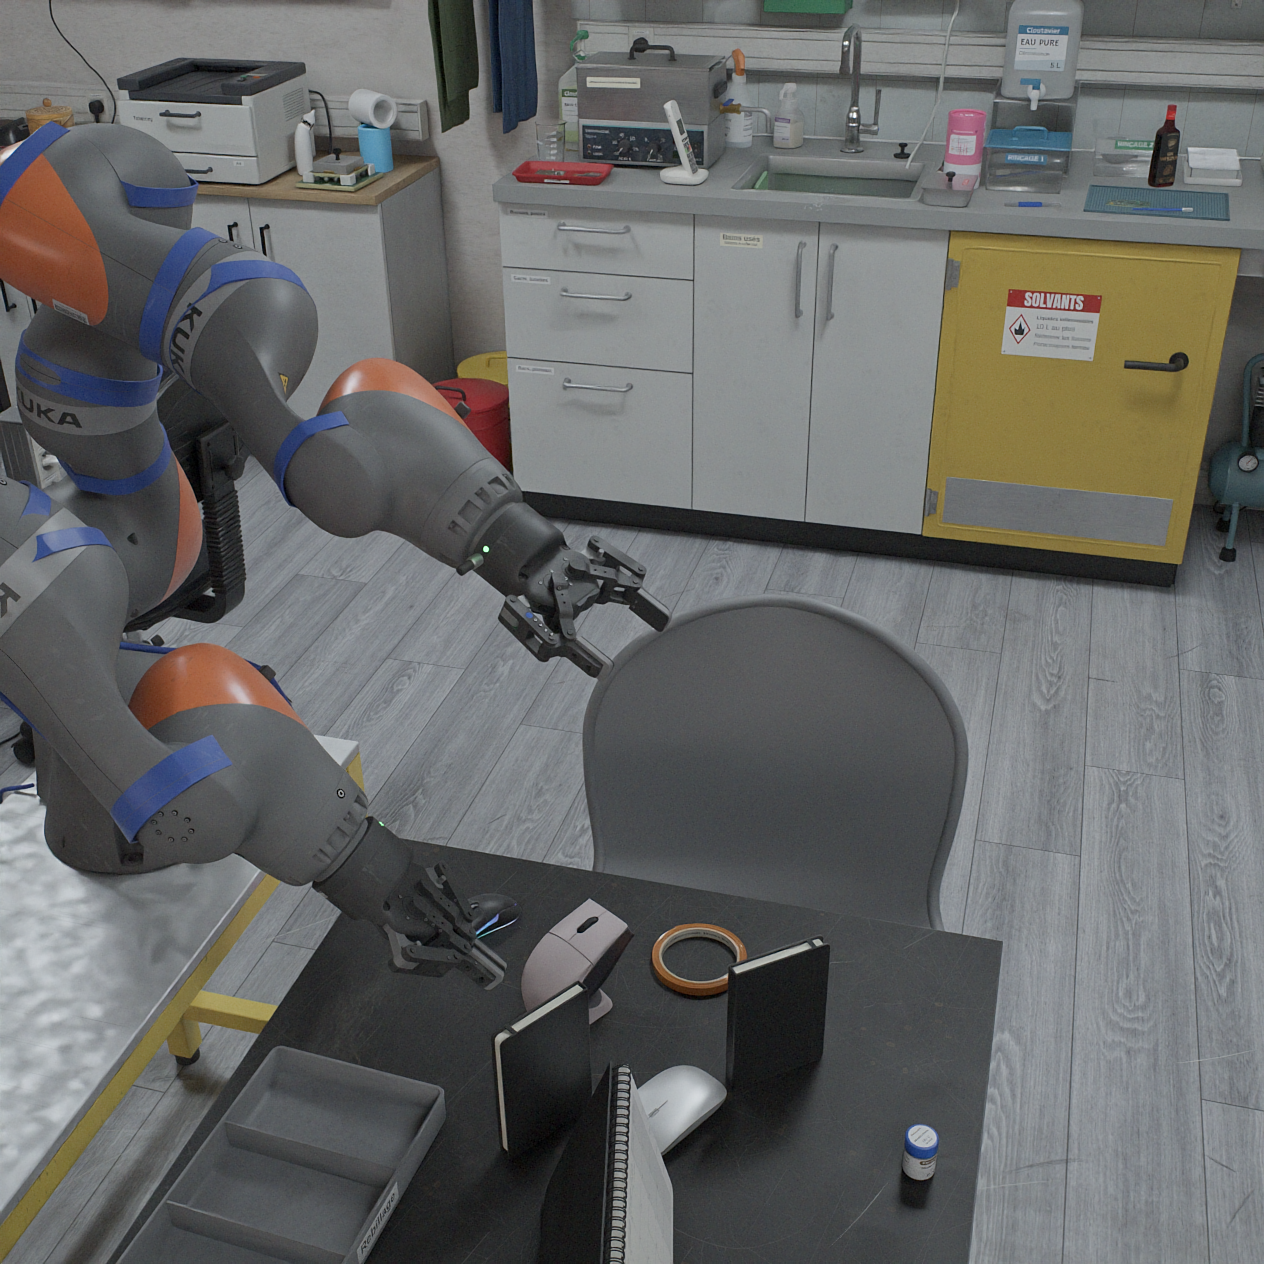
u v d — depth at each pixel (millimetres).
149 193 1416
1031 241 3313
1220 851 2830
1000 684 3338
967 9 3694
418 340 4272
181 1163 1314
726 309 3590
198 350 1342
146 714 1169
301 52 4210
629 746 1978
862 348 3547
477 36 4056
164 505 1657
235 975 2578
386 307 4054
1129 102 3697
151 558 1668
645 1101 1339
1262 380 3642
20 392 1524
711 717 1967
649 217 3531
